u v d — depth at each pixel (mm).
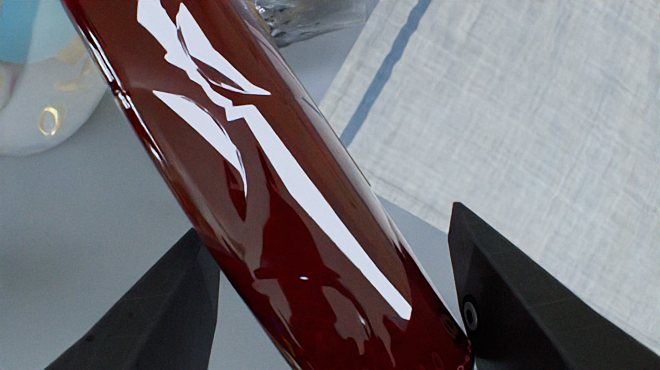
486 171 321
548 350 60
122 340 63
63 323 325
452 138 322
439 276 321
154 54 79
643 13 322
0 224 328
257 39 84
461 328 89
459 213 92
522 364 68
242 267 79
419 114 323
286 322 79
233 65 80
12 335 326
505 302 73
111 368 58
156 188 326
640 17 322
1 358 326
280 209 79
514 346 71
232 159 79
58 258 326
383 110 324
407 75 324
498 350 77
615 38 322
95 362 59
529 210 320
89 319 325
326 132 87
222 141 79
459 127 322
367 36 325
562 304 66
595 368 54
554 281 71
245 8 88
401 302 80
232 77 80
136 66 79
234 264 79
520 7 323
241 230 79
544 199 320
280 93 82
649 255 318
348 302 79
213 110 79
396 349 79
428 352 80
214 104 79
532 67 322
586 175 320
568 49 322
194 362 82
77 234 326
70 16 81
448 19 324
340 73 325
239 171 79
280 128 80
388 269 81
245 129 79
